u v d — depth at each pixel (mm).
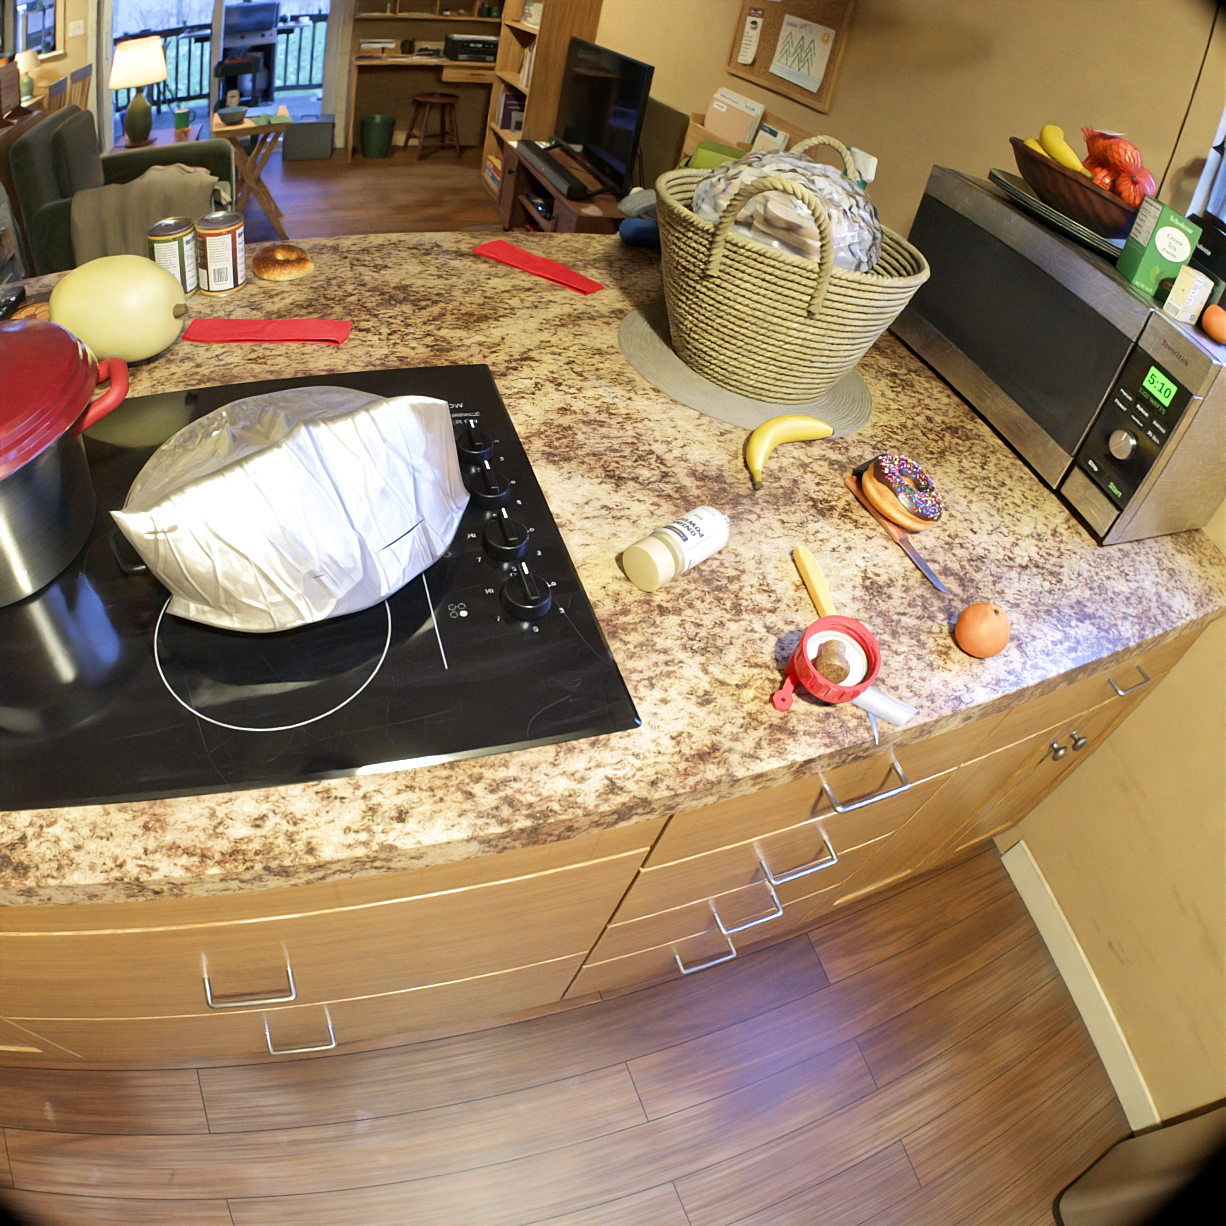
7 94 1901
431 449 611
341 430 555
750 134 2106
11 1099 818
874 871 1213
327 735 525
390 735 535
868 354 1157
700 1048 1199
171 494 496
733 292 829
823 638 625
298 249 1055
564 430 844
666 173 918
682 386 952
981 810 1173
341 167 4303
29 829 417
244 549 518
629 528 745
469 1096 1078
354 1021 921
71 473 553
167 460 588
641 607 673
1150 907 1133
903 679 662
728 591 706
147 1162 838
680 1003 1261
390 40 4155
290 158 4348
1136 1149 885
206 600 521
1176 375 719
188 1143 890
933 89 1418
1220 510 989
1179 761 1098
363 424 564
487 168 4148
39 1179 728
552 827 525
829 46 1693
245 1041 902
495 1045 1156
